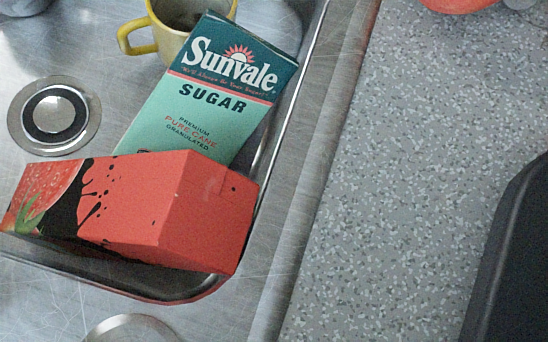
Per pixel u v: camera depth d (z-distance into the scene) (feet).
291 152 1.557
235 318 1.416
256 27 2.321
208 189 1.424
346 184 1.539
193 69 1.850
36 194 1.829
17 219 1.839
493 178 1.552
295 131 1.576
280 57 1.845
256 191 1.517
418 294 1.450
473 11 1.575
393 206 1.522
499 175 1.555
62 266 2.001
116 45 2.283
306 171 1.538
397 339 1.415
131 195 1.481
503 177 1.553
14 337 1.393
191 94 1.863
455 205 1.526
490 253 1.405
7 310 1.413
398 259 1.478
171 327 1.407
